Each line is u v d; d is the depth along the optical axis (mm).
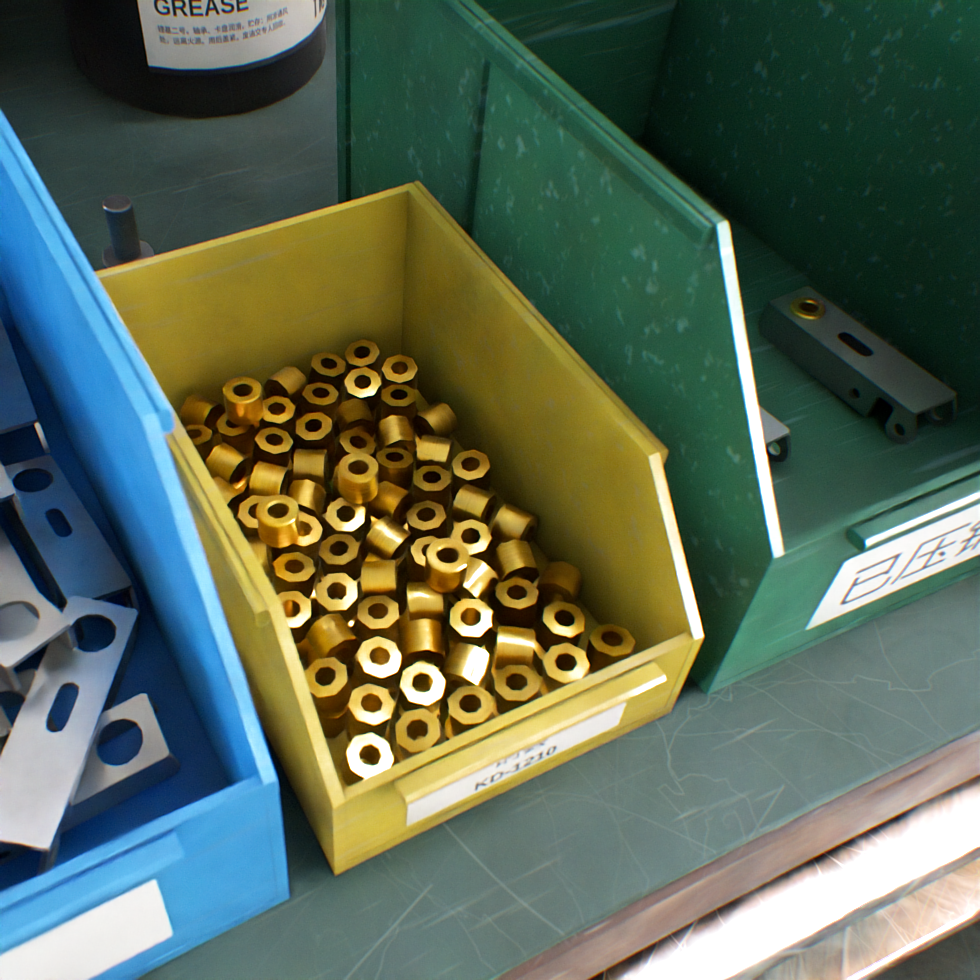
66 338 264
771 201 427
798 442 367
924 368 390
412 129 353
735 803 289
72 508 324
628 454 273
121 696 302
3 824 245
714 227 240
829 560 279
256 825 233
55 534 315
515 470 333
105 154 478
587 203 279
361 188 405
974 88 343
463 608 293
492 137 310
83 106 501
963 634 324
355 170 405
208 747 292
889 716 306
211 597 211
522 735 258
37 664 308
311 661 299
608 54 441
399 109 356
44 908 206
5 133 258
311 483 321
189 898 243
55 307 261
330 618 290
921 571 314
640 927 287
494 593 314
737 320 246
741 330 247
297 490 320
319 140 489
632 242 268
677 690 296
